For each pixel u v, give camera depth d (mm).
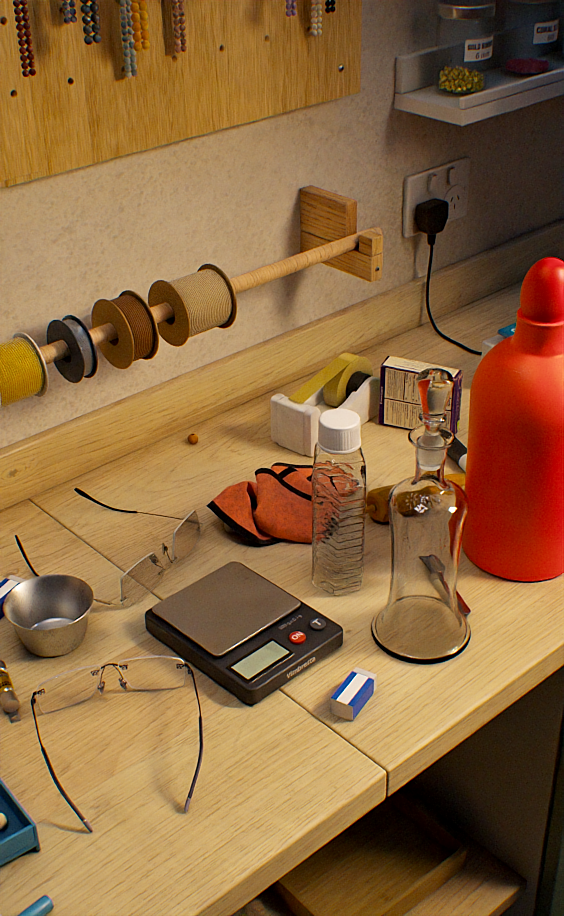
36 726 884
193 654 965
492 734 1236
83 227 1130
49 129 1035
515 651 981
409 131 1386
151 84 1088
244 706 933
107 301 1078
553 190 1629
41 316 1137
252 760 883
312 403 1295
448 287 1528
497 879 1284
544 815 1220
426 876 1253
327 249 1238
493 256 1567
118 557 1105
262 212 1279
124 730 913
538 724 1173
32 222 1090
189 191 1200
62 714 929
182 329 1122
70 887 789
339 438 968
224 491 1119
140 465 1244
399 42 1318
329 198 1270
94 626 1021
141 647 996
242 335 1331
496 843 1302
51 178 1085
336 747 893
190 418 1304
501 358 987
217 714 926
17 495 1182
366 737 901
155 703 938
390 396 1280
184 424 1301
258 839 820
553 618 1016
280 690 950
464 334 1495
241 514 1108
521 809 1245
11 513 1172
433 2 1330
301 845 829
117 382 1234
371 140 1349
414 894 1244
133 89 1077
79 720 923
